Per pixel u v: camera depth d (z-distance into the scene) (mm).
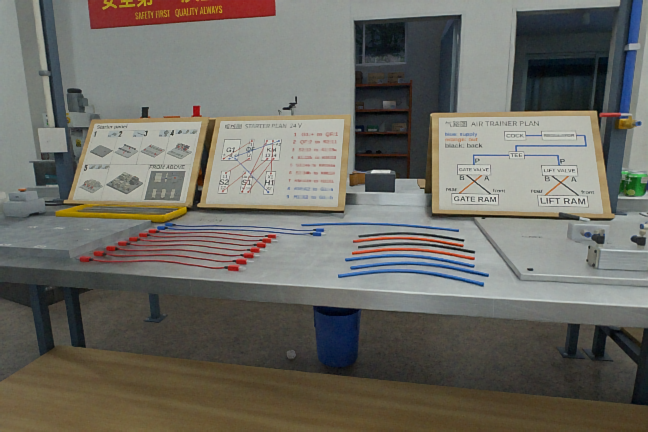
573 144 1136
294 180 1250
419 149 7804
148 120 1425
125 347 2108
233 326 2328
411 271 712
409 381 1800
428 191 1505
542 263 718
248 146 1318
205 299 2706
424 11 3542
